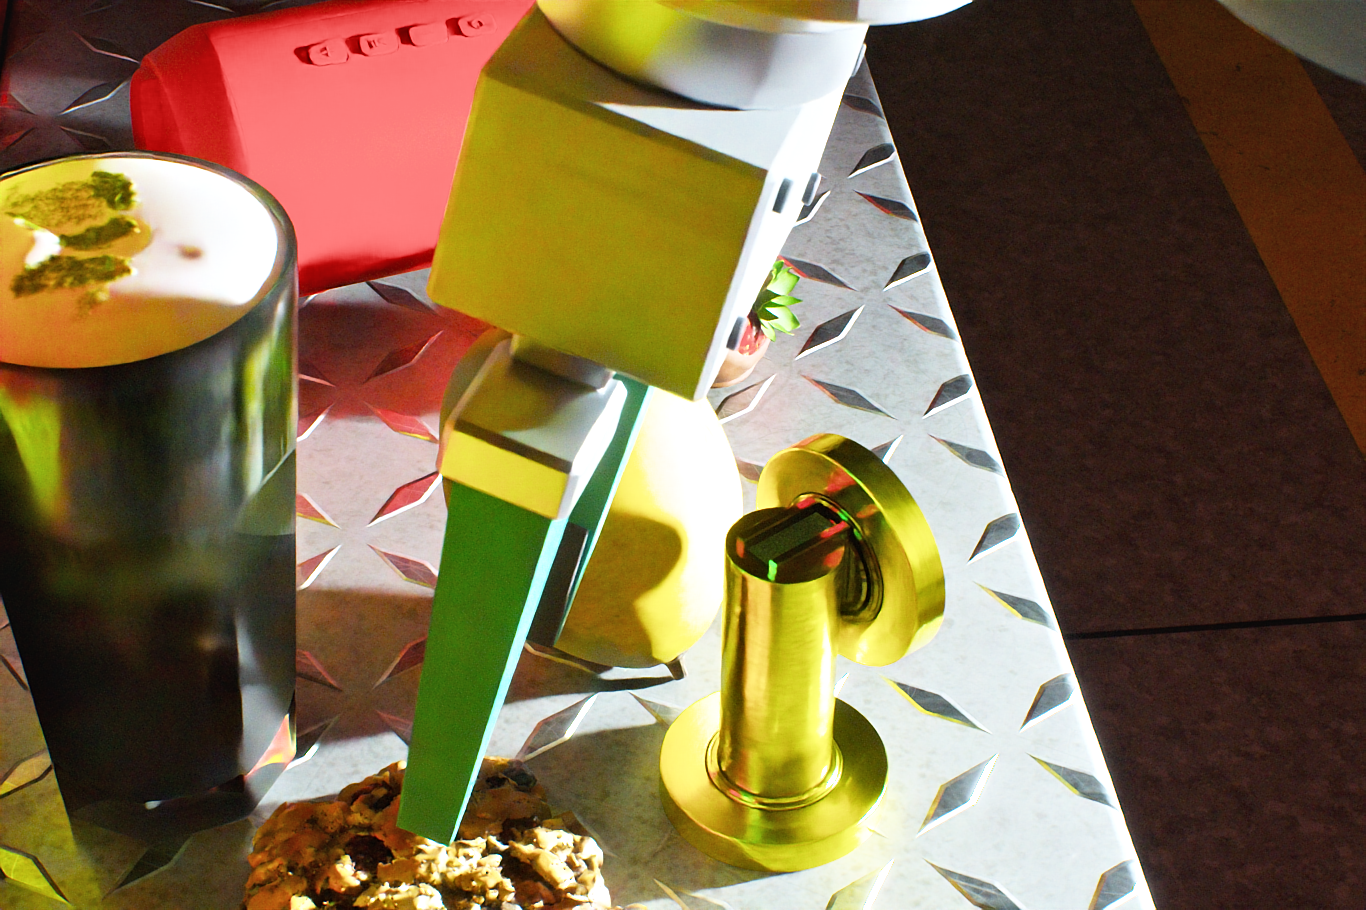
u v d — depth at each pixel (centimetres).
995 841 59.3
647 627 60.6
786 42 41.2
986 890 58.2
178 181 53.8
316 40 71.1
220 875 58.4
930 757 61.4
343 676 63.3
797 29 40.5
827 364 73.2
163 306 50.5
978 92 192.8
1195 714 142.5
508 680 47.7
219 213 52.9
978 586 66.0
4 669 63.5
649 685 63.2
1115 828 59.7
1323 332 169.7
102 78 84.9
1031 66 195.7
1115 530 154.4
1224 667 145.4
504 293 42.8
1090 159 185.8
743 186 40.6
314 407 71.6
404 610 65.2
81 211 52.7
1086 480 158.0
